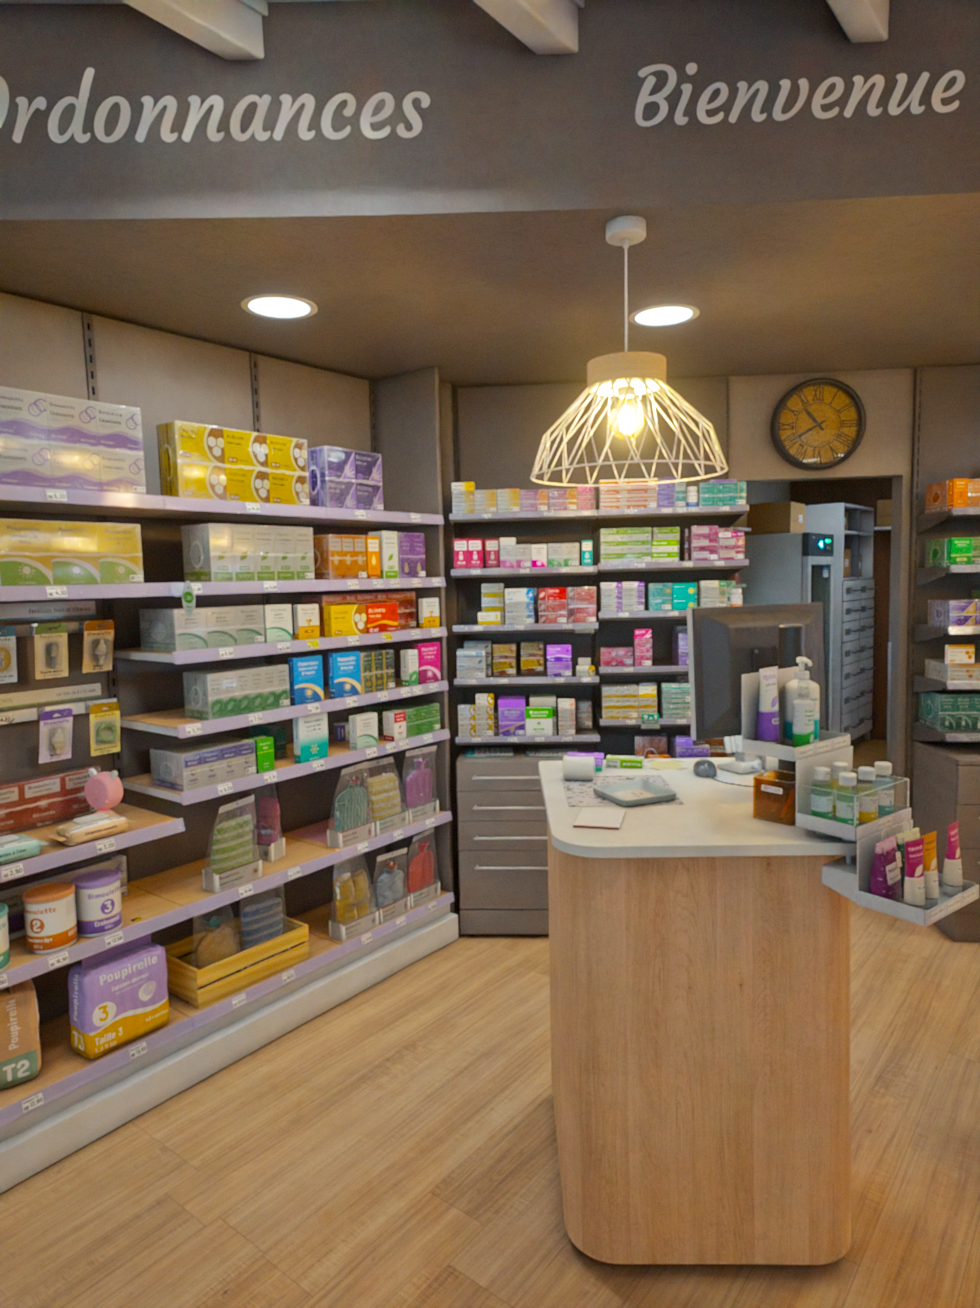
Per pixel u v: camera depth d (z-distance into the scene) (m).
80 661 2.709
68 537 2.310
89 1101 2.402
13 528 2.200
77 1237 2.059
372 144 2.012
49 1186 2.233
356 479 3.124
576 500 3.494
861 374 3.746
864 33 1.954
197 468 2.605
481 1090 2.570
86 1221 2.108
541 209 2.022
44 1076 2.375
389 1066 2.707
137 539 2.465
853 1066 2.662
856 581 7.071
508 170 2.015
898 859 1.644
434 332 2.989
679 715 3.550
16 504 2.337
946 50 1.986
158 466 2.894
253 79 2.001
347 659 3.119
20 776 2.581
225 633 2.706
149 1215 2.118
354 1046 2.827
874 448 3.771
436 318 2.830
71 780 2.623
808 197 2.016
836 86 1.993
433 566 3.538
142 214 2.030
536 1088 2.574
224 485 2.683
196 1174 2.252
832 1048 1.844
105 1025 2.450
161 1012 2.588
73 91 2.007
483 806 3.573
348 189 2.021
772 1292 1.854
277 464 2.844
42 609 2.611
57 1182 2.246
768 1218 1.872
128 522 2.817
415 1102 2.521
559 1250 1.971
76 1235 2.066
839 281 2.584
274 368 3.255
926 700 3.719
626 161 2.011
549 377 3.702
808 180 2.012
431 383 3.459
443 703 3.569
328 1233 2.039
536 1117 2.439
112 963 2.482
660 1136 1.859
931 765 3.677
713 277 2.511
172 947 2.910
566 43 1.957
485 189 2.019
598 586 3.867
